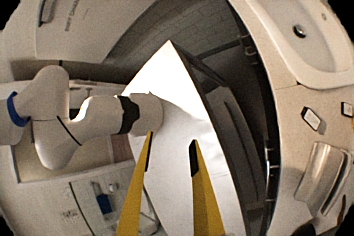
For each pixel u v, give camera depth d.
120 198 1.531
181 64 0.344
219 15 0.555
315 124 0.125
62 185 0.943
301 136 0.158
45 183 0.750
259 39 0.194
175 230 0.412
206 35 0.781
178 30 0.708
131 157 2.175
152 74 0.428
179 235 0.399
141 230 1.026
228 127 0.822
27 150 1.106
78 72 0.880
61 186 0.928
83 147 2.226
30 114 0.127
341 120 0.070
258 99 0.862
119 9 0.355
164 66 0.388
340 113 0.072
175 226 0.410
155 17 0.554
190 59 0.459
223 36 0.788
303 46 0.176
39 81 0.131
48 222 0.547
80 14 0.280
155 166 0.449
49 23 0.203
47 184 0.769
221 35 0.776
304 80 0.136
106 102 0.277
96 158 2.424
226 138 0.836
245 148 0.819
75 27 0.339
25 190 0.456
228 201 0.272
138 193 0.062
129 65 1.068
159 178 0.441
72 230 0.781
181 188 0.375
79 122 0.225
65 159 0.200
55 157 0.174
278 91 0.189
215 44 0.907
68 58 0.534
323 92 0.108
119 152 2.512
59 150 0.182
